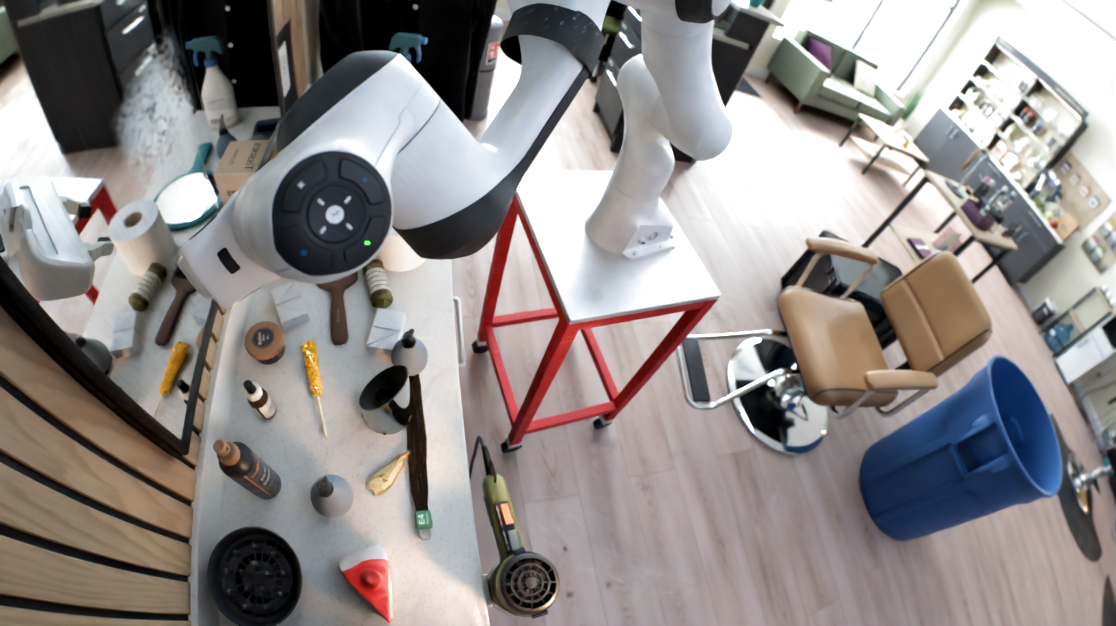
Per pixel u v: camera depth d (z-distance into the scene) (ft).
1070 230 10.028
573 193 3.479
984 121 13.526
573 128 9.130
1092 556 5.794
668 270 3.238
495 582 1.754
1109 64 6.942
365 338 2.413
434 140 0.955
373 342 2.329
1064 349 10.678
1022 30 10.698
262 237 0.706
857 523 5.308
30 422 0.616
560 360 3.195
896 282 5.254
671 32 1.830
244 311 2.213
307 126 0.791
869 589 4.715
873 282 6.430
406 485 2.017
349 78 0.818
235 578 1.385
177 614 1.124
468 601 1.773
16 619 0.387
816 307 5.293
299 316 2.293
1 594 0.374
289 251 0.715
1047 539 5.864
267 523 1.707
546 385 3.505
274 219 0.681
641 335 6.328
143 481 1.137
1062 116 9.992
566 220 3.271
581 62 1.180
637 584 4.307
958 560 5.216
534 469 4.831
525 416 3.964
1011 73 11.759
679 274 3.245
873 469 5.545
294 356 2.226
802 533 5.061
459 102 4.180
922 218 12.470
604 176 3.723
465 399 5.113
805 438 5.845
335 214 0.740
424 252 1.128
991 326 3.948
